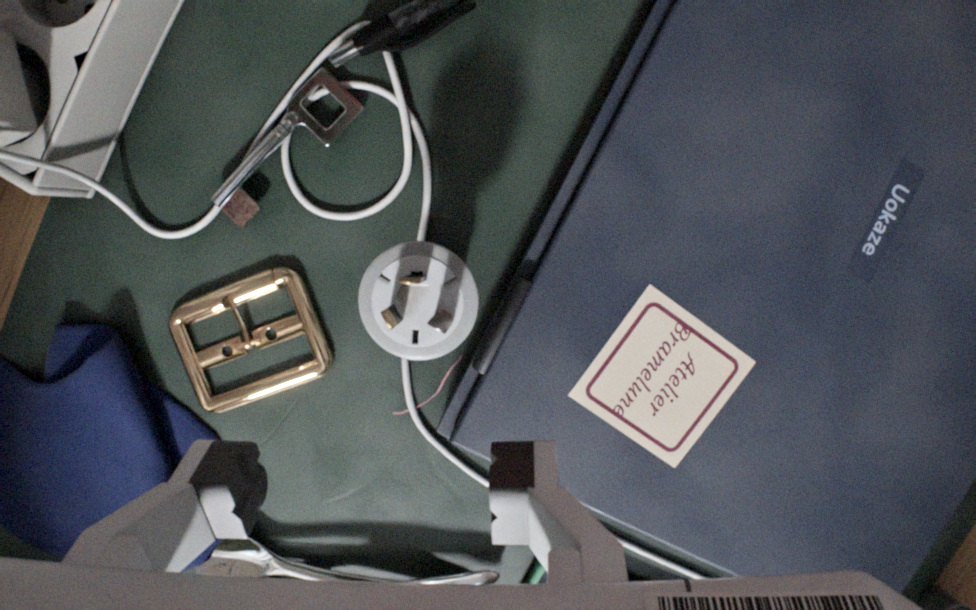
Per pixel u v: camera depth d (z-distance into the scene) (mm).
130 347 273
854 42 223
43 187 229
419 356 213
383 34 239
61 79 218
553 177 256
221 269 266
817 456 245
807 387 241
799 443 244
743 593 93
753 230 234
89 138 241
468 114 254
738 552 251
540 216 259
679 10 224
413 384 270
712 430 245
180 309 264
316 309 267
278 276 261
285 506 280
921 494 245
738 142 230
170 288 268
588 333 241
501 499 132
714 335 239
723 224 234
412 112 255
